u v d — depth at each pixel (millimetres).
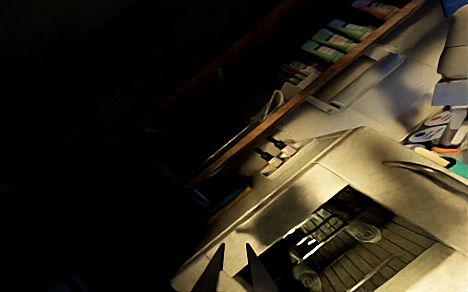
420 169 147
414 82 521
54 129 714
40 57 710
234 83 588
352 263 249
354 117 531
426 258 173
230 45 394
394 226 263
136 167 2114
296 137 549
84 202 1052
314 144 256
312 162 215
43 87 766
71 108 719
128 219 1140
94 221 979
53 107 736
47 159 685
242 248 190
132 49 722
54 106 736
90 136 724
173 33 702
